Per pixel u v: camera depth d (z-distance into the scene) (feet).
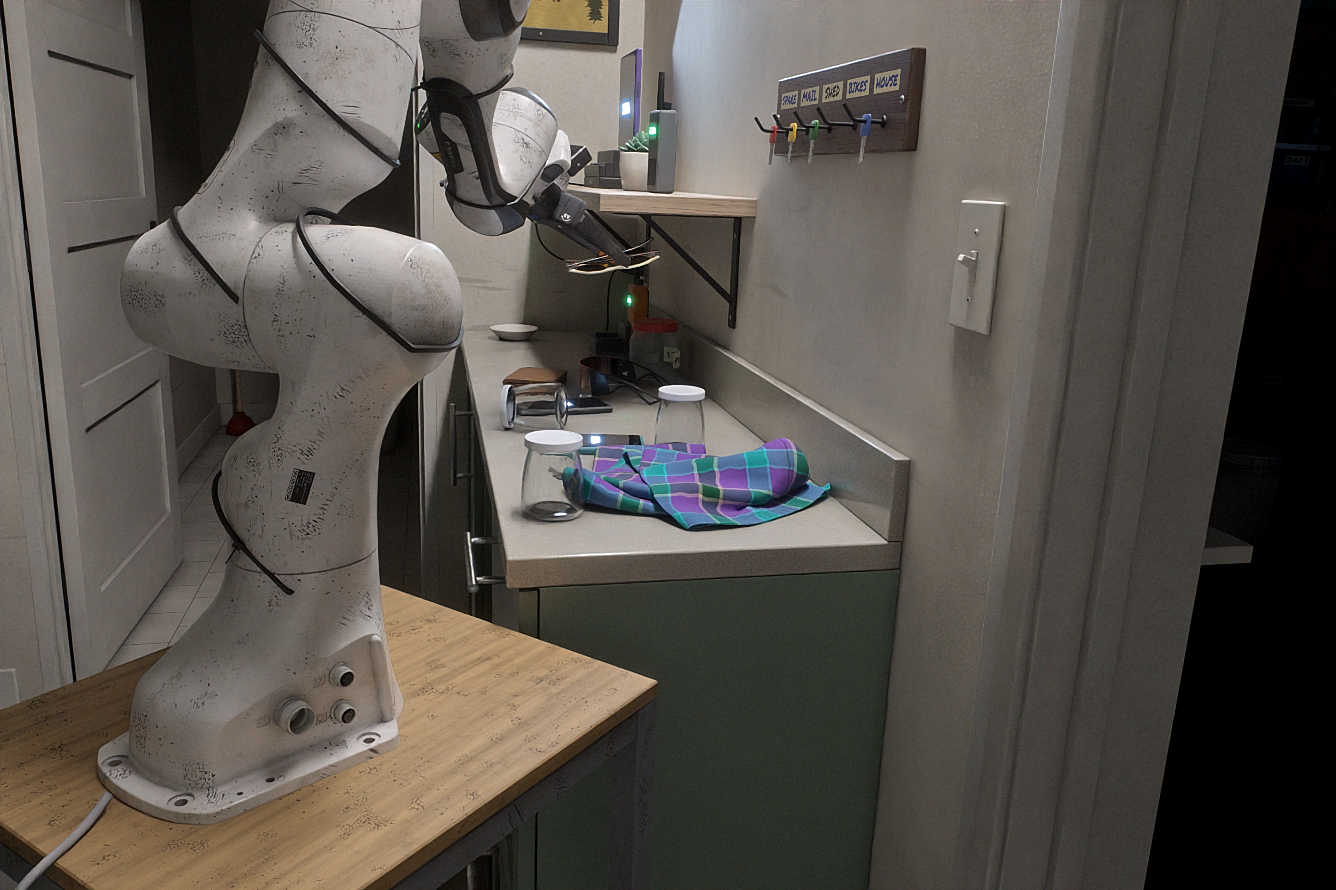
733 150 5.378
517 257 7.738
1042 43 2.671
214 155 15.390
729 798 3.586
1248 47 2.461
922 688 3.383
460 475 6.668
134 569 9.138
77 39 7.876
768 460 3.809
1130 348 2.567
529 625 3.265
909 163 3.417
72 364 7.731
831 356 4.107
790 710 3.554
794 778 3.627
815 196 4.251
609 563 3.267
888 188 3.576
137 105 9.322
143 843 2.144
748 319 5.169
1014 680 2.792
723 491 3.694
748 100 5.115
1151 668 2.860
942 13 3.184
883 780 3.689
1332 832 6.924
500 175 3.825
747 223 5.161
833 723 3.607
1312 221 11.480
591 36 7.401
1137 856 3.022
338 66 2.337
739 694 3.493
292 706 2.339
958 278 3.077
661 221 7.063
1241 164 2.534
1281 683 9.050
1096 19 2.398
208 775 2.268
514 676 2.922
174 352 2.420
